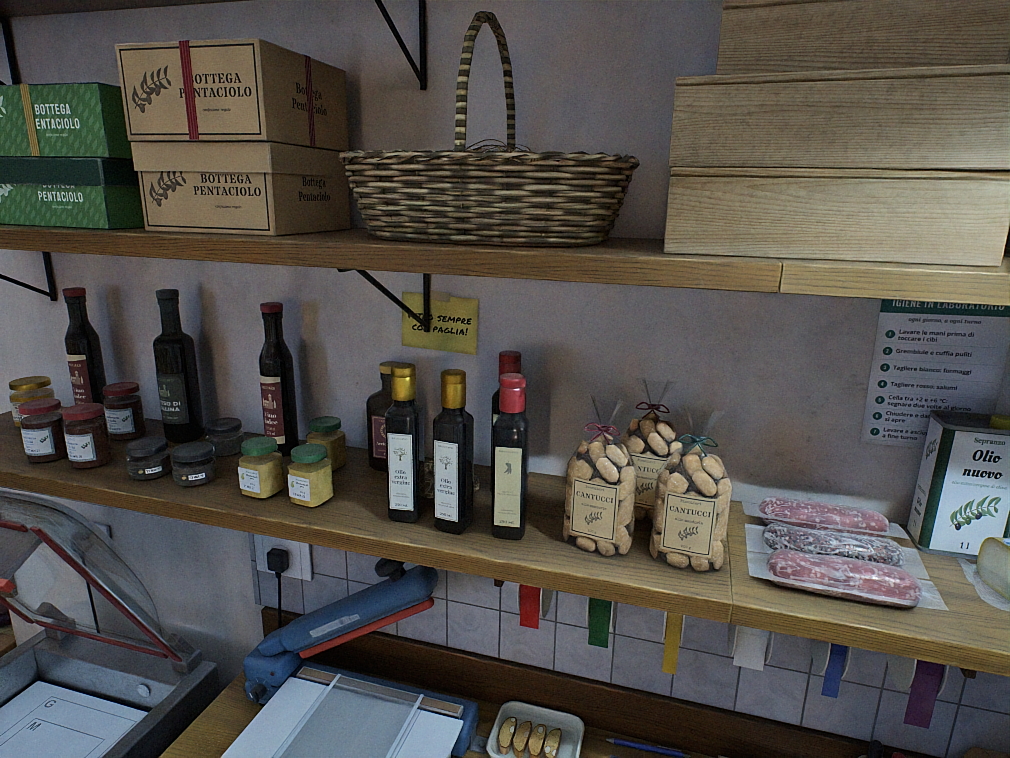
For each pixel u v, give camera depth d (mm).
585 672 1097
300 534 864
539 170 662
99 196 838
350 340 1075
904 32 567
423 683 1194
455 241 719
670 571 769
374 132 970
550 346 978
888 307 831
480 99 913
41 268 1228
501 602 1110
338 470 1029
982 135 553
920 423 856
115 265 1175
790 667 988
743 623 714
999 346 807
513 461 797
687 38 820
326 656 1247
